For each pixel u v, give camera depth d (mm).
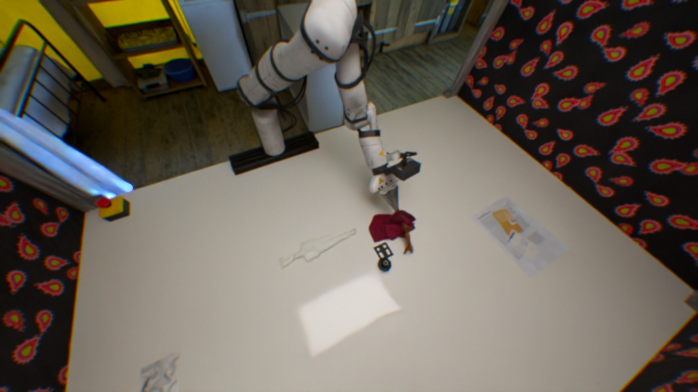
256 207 874
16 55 1662
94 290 699
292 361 620
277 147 927
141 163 1891
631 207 823
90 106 2258
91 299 685
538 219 886
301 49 419
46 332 580
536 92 959
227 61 2232
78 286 703
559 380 616
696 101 629
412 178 975
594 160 869
